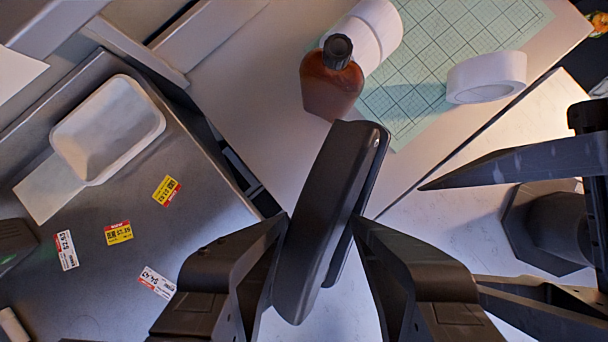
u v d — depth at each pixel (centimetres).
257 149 41.4
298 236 11.8
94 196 36.0
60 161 36.2
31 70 27.4
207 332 5.4
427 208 41.0
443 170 41.2
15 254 33.1
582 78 86.4
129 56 35.0
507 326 39.7
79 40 28.6
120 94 35.8
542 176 9.3
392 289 9.2
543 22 40.1
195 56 40.3
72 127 35.0
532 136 40.8
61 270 35.7
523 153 9.7
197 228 35.2
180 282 6.6
